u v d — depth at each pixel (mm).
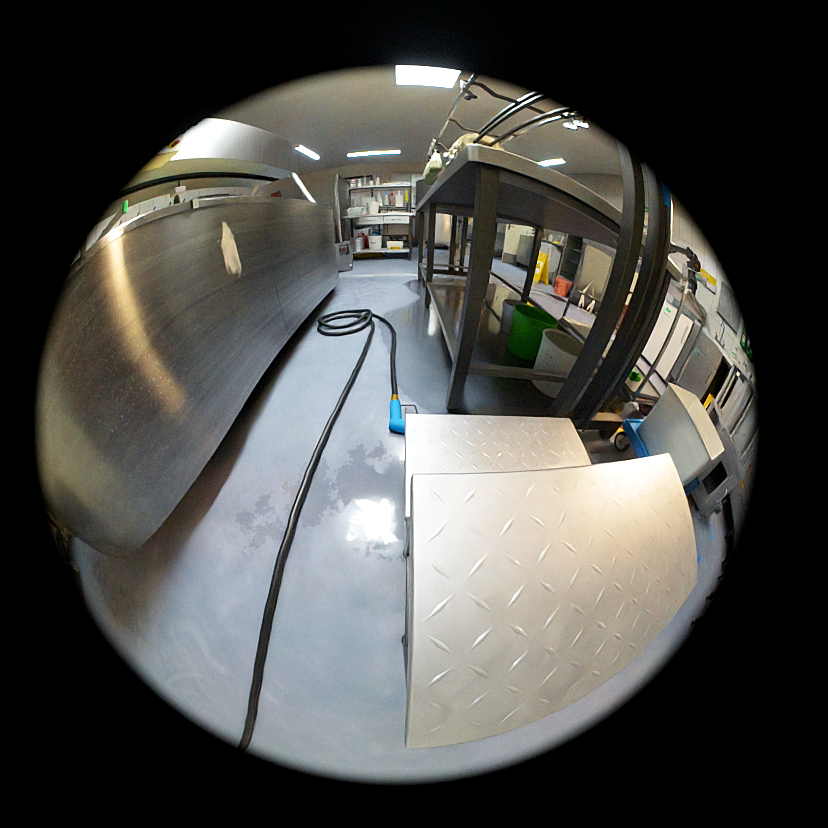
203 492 609
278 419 840
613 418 665
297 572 483
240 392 688
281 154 748
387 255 3777
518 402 898
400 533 567
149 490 343
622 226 173
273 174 970
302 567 493
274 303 835
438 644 108
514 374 700
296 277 987
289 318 1000
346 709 214
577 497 178
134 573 300
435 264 2048
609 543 138
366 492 648
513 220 960
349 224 3276
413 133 1472
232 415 651
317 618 404
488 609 123
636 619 65
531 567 141
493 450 480
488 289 2106
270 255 701
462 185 449
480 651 100
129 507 274
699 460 223
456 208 967
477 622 117
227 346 587
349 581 478
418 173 3465
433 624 120
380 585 474
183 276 318
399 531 571
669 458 188
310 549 529
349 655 341
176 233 217
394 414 793
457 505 184
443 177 412
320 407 880
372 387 955
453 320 1432
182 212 189
